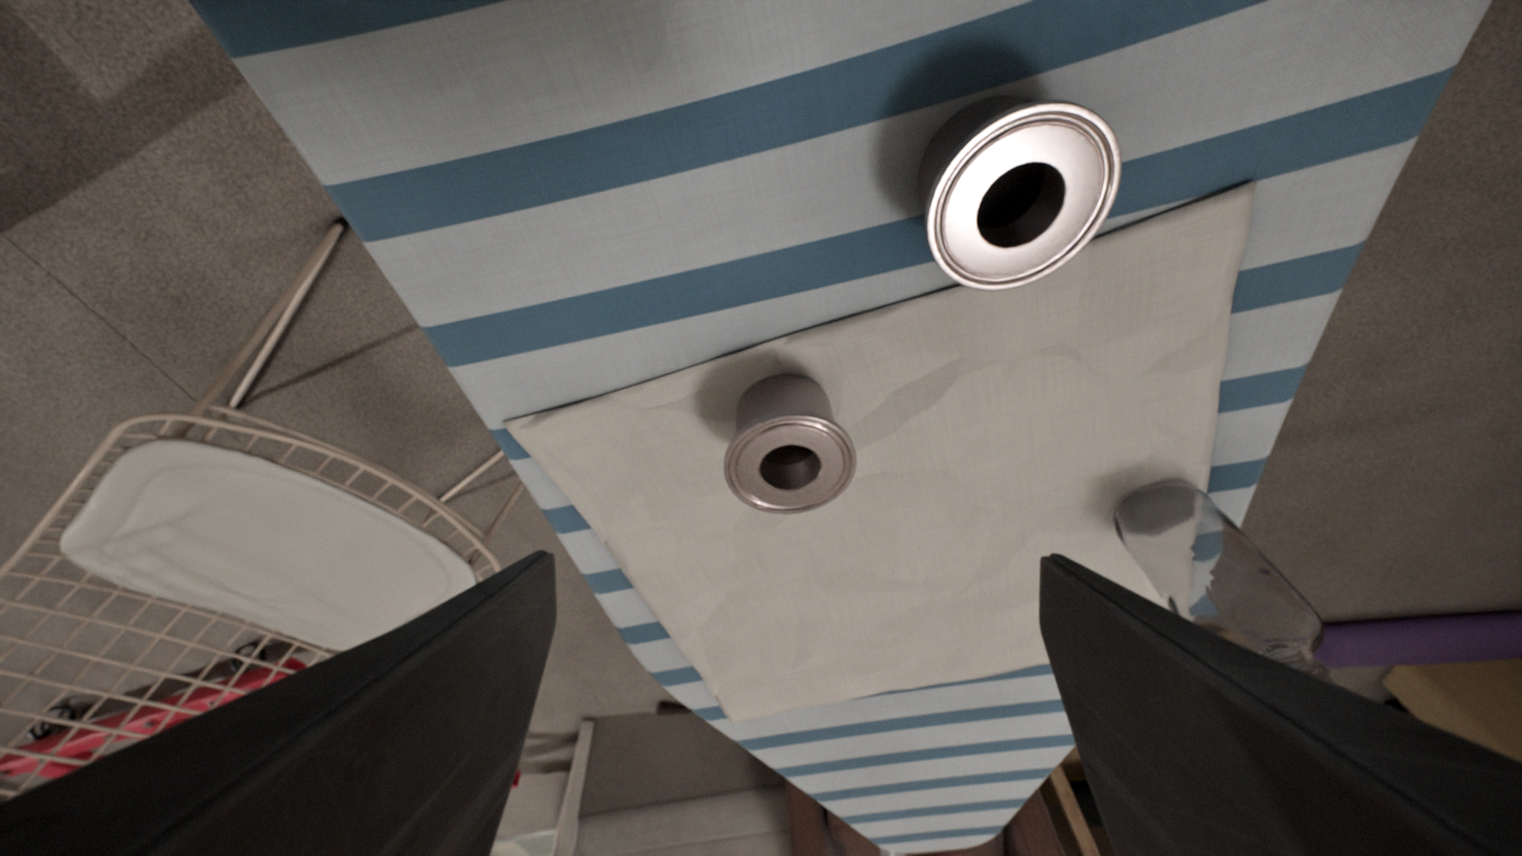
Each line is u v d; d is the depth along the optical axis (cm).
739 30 17.9
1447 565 175.2
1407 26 19.1
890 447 27.8
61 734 179.7
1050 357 25.1
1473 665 197.6
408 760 6.5
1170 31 18.6
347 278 113.1
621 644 188.3
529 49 18.0
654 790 250.9
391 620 96.5
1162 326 24.4
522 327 23.4
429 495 96.4
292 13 17.6
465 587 92.8
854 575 33.4
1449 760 5.0
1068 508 30.6
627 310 23.1
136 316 116.8
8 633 168.0
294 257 110.6
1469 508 161.9
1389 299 125.3
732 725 43.3
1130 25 18.5
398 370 125.1
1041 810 167.3
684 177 20.2
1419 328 129.6
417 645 6.7
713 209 20.9
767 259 22.1
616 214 20.9
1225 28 18.7
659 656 37.7
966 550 32.5
